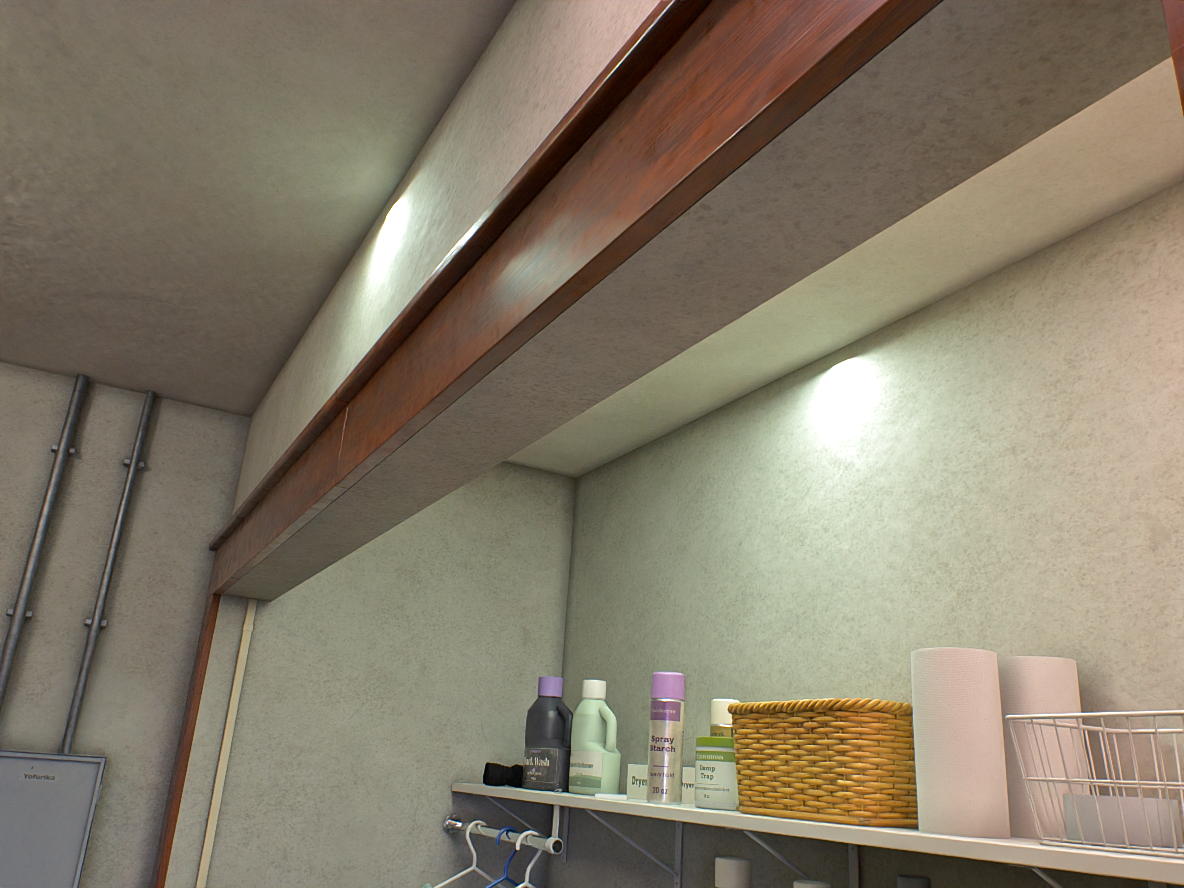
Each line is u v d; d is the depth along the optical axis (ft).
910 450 5.475
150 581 7.489
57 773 6.563
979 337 5.204
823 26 1.572
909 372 5.621
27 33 3.885
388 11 3.661
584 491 9.115
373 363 3.891
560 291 2.367
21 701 6.837
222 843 6.932
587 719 6.819
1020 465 4.782
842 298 5.594
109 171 4.805
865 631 5.472
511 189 2.680
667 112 2.029
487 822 7.973
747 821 4.550
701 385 6.961
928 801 3.829
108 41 3.905
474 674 8.270
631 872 7.006
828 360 6.312
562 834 8.030
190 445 7.924
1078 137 4.101
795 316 5.846
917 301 5.571
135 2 3.689
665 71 2.085
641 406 7.430
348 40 3.823
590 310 2.455
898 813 4.179
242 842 7.000
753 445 6.849
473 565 8.543
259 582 6.742
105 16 3.770
